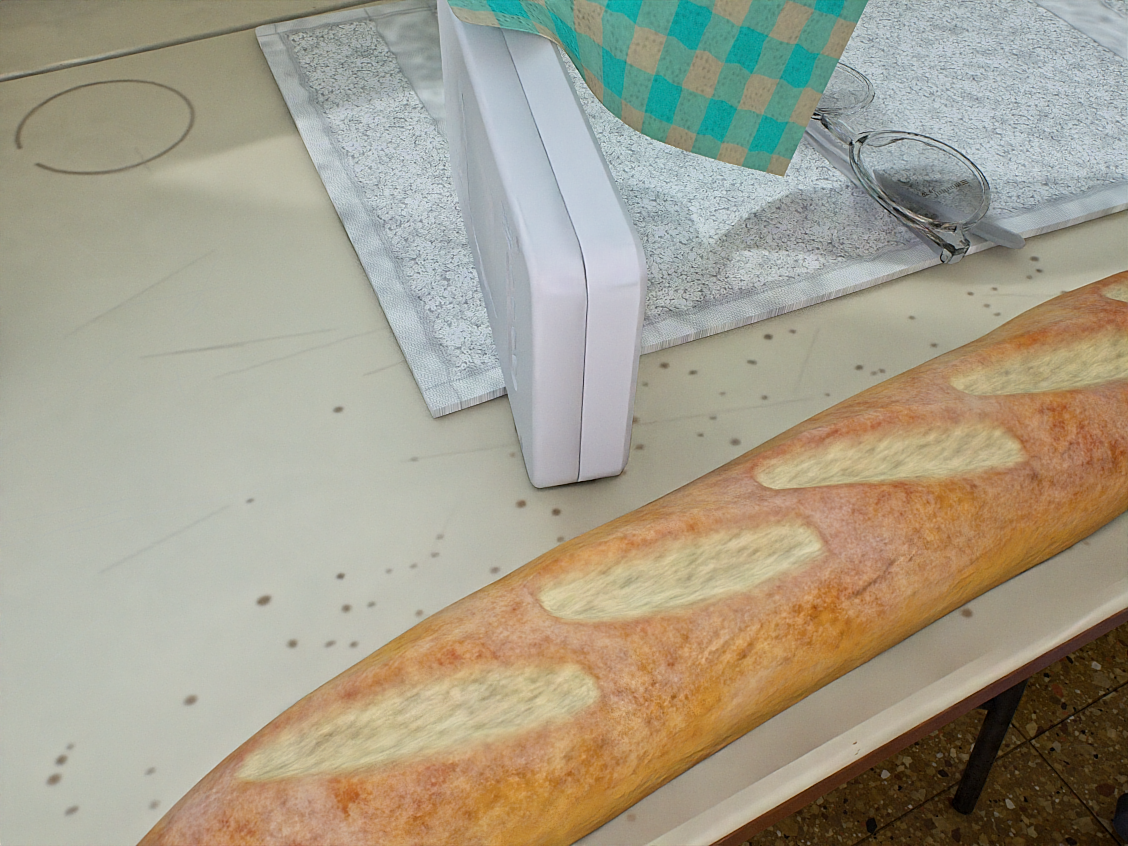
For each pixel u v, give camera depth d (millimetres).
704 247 359
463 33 288
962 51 452
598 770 203
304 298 345
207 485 291
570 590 217
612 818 221
